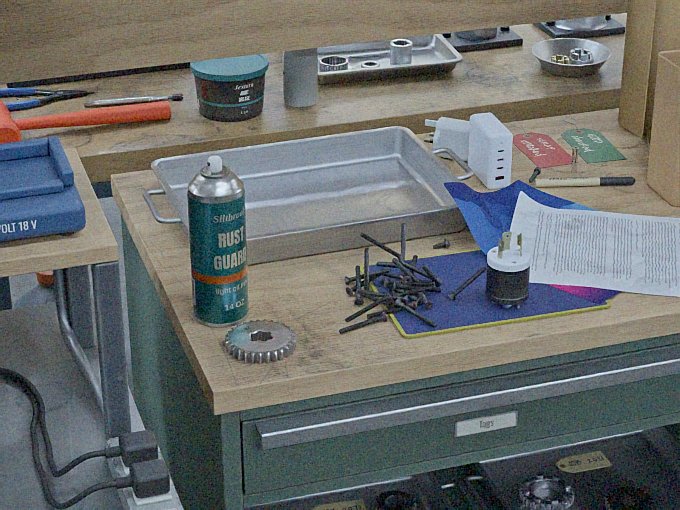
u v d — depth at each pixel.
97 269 1.491
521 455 2.426
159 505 1.465
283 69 2.392
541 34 2.694
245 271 1.817
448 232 2.035
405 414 1.781
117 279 1.503
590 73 2.516
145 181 2.184
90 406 1.669
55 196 1.495
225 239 1.776
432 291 1.882
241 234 1.789
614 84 2.488
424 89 2.470
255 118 2.367
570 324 1.832
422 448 1.844
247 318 1.846
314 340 1.801
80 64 2.190
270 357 1.759
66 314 1.760
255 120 2.360
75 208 1.481
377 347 1.787
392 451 1.832
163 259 1.978
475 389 1.815
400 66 2.490
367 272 1.884
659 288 1.906
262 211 2.090
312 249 1.977
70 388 1.701
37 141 1.571
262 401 1.730
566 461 2.414
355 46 2.597
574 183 2.160
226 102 2.335
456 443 1.857
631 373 1.859
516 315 1.844
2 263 1.458
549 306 1.863
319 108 2.401
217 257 1.784
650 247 2.001
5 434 1.623
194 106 2.410
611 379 1.853
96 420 1.646
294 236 1.956
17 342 1.787
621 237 2.026
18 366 1.741
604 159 2.245
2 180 1.527
